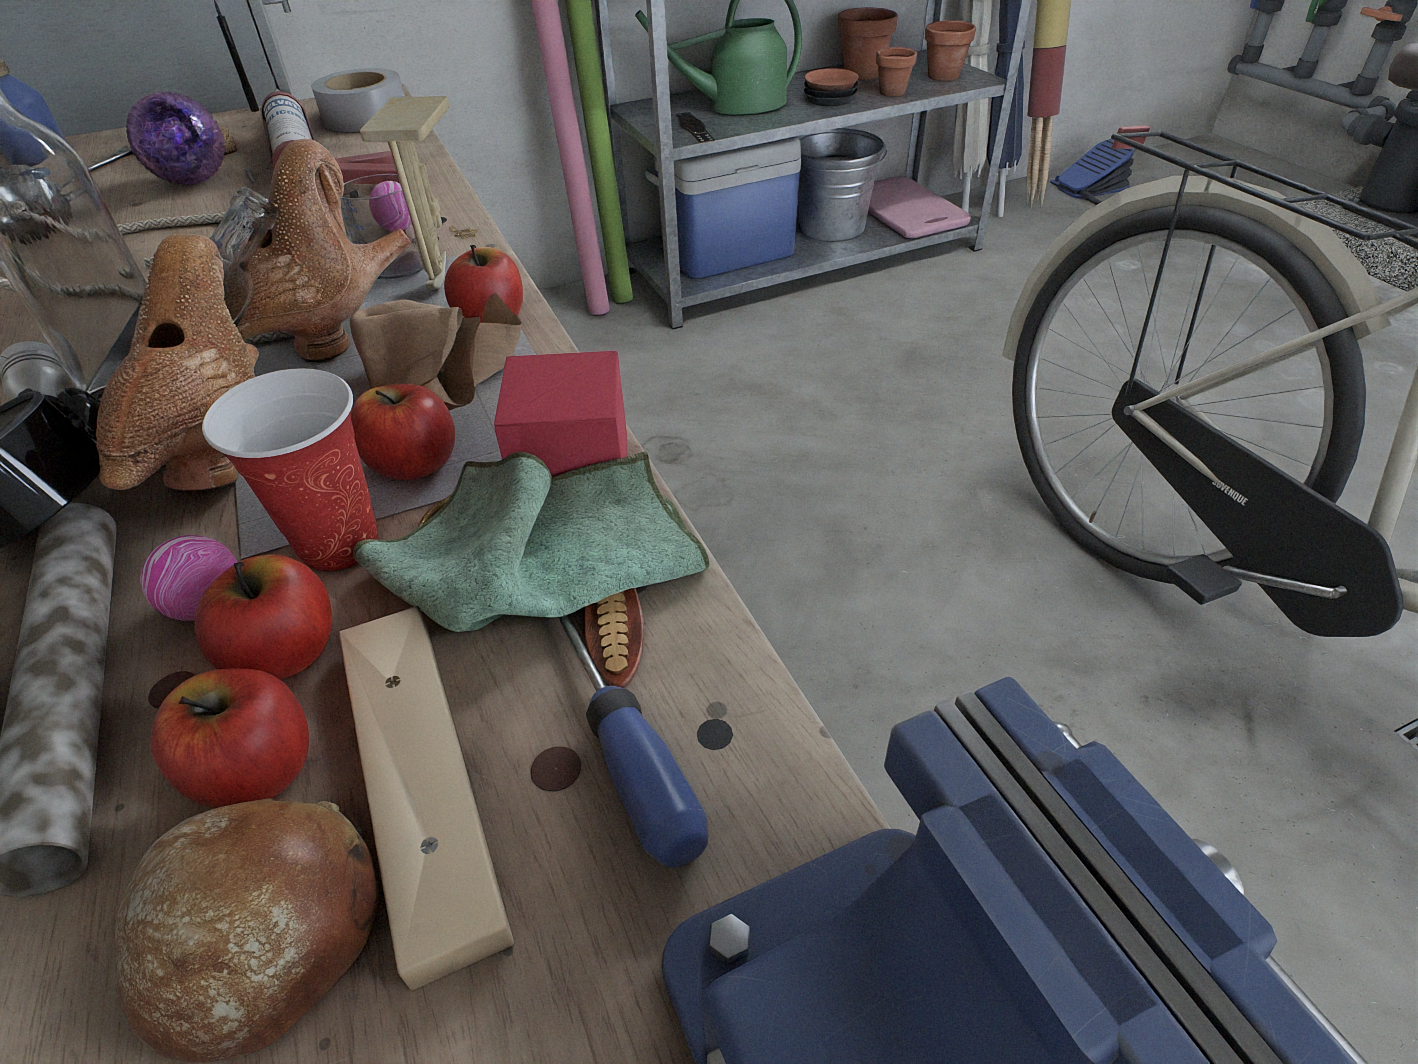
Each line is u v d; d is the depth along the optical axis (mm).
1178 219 1442
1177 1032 226
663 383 2297
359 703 441
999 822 270
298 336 707
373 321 641
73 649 457
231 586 453
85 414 537
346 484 502
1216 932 244
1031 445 1856
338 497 501
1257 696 1511
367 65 2142
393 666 458
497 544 478
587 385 547
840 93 2329
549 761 435
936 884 276
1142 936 248
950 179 3095
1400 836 1317
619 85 2420
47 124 1090
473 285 706
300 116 1077
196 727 388
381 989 359
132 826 417
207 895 327
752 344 2425
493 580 467
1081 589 1709
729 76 2266
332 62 2108
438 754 417
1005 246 2813
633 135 2315
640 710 436
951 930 270
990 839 266
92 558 512
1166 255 1432
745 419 2165
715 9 2399
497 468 540
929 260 2760
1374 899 1250
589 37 2195
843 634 1646
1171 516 1853
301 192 642
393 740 424
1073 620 1651
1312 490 1318
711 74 2507
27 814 381
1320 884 1268
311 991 345
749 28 2210
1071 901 252
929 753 289
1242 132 3369
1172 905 250
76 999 360
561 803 418
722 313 2559
